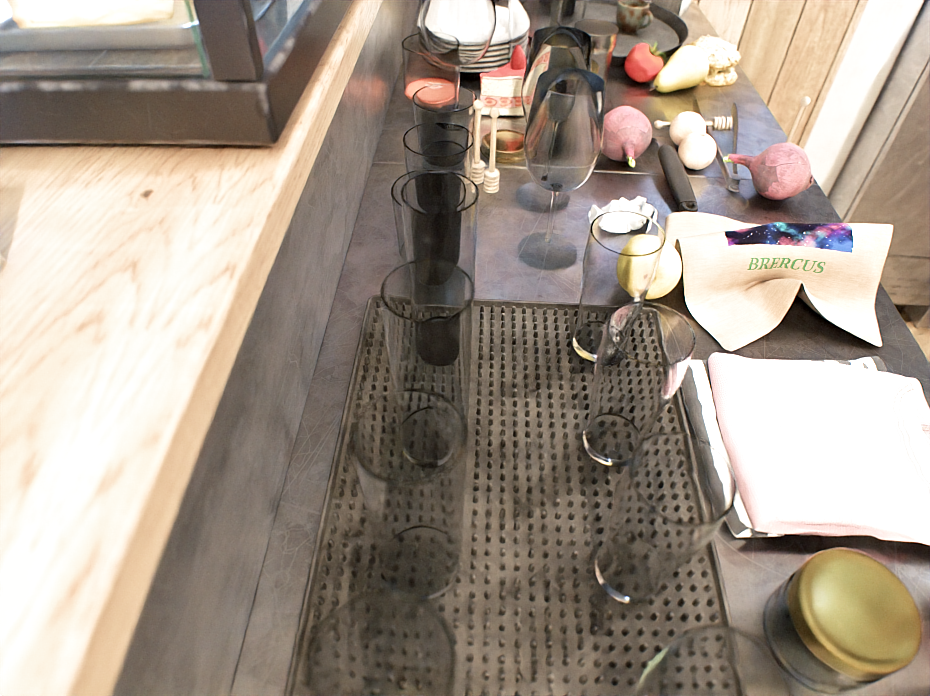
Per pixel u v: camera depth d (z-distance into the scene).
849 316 0.603
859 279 0.624
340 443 0.498
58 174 0.391
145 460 0.246
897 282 1.729
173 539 0.300
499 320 0.608
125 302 0.308
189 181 0.386
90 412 0.261
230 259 0.333
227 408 0.365
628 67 0.979
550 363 0.570
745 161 0.762
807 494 0.450
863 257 0.614
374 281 0.650
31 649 0.194
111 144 0.418
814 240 0.612
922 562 0.443
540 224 0.724
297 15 0.442
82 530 0.224
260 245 0.358
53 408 0.262
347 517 0.455
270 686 0.382
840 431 0.505
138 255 0.334
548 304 0.615
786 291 0.600
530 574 0.433
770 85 1.447
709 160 0.790
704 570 0.429
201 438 0.289
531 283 0.652
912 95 1.329
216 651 0.356
